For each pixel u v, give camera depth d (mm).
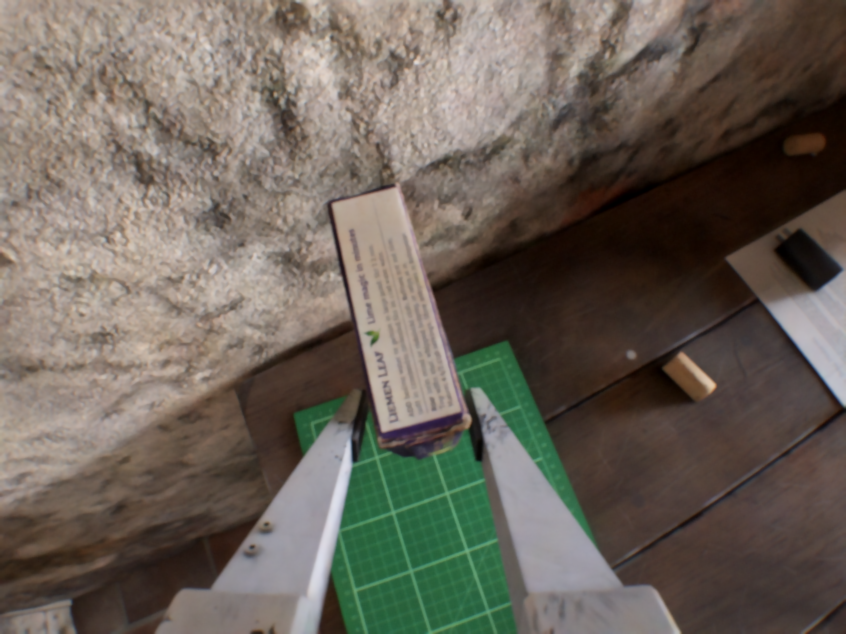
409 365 134
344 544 378
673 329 443
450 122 299
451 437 142
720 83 417
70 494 523
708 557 357
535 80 311
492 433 125
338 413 137
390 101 266
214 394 472
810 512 363
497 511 102
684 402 412
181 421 494
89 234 243
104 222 242
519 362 439
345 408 140
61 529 615
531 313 459
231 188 265
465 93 286
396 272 144
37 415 350
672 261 474
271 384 445
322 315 441
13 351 278
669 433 402
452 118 297
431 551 372
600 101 363
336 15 208
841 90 556
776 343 429
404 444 128
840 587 335
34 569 718
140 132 212
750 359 424
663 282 464
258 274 349
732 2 316
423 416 129
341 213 153
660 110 413
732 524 365
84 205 229
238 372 458
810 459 381
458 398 130
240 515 1065
